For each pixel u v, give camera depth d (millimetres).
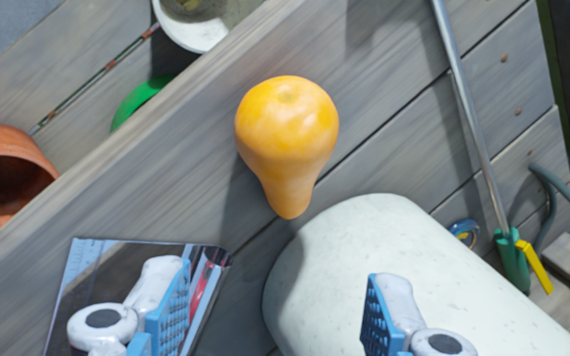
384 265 368
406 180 460
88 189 322
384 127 414
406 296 146
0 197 825
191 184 355
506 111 475
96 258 348
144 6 806
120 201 337
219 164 358
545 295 645
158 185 344
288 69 344
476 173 506
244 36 330
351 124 395
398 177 453
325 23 339
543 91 485
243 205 387
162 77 868
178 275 147
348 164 416
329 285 378
